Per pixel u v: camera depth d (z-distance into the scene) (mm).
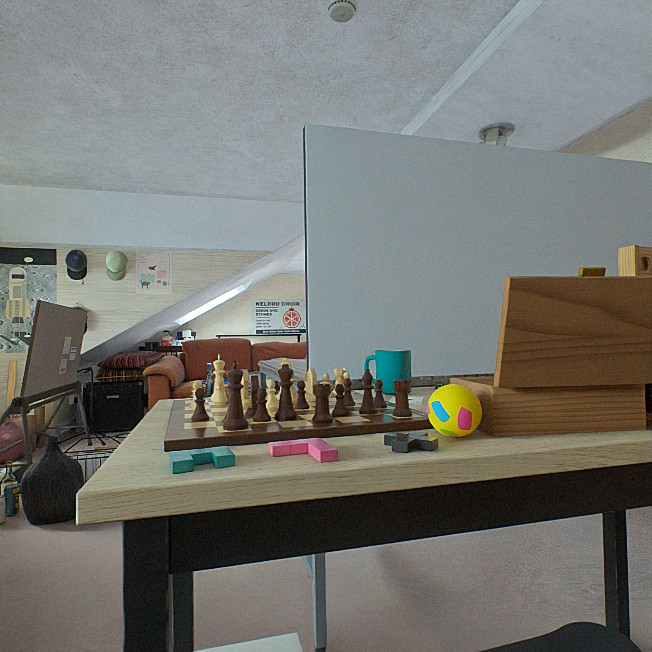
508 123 2426
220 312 7528
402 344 1287
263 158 3065
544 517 524
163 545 410
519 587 1526
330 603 1452
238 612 1413
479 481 504
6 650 1256
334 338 1234
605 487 548
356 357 1249
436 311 1318
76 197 3597
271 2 1648
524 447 490
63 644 1277
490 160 1382
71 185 3516
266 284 7739
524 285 504
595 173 1488
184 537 422
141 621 403
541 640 1124
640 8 1589
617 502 552
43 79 2105
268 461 451
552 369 533
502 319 517
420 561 1715
